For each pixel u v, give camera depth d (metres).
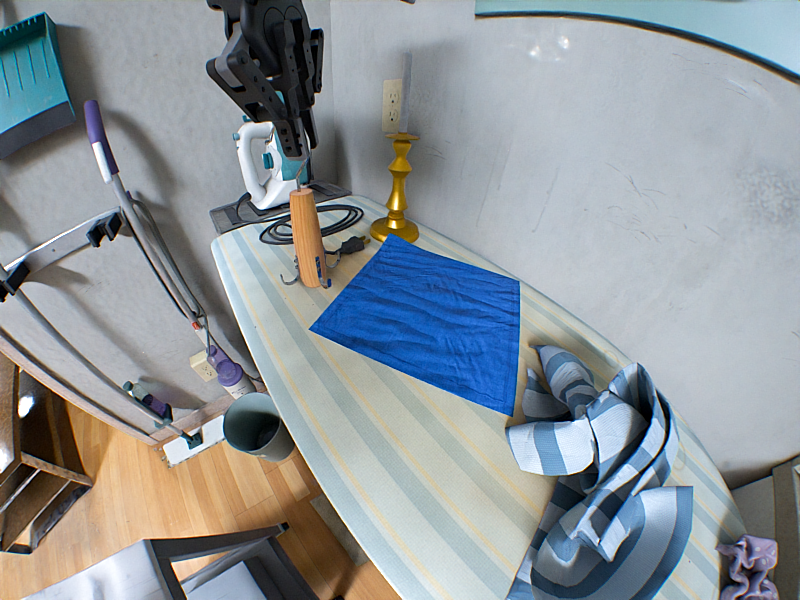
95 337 0.505
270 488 0.796
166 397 0.793
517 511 0.124
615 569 0.066
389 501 0.139
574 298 0.314
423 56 0.319
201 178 0.500
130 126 0.332
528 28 0.180
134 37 0.227
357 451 0.165
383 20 0.324
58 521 0.470
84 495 0.604
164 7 0.220
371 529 0.128
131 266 0.496
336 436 0.174
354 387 0.204
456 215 0.447
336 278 0.313
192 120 0.408
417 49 0.318
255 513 0.720
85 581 0.110
